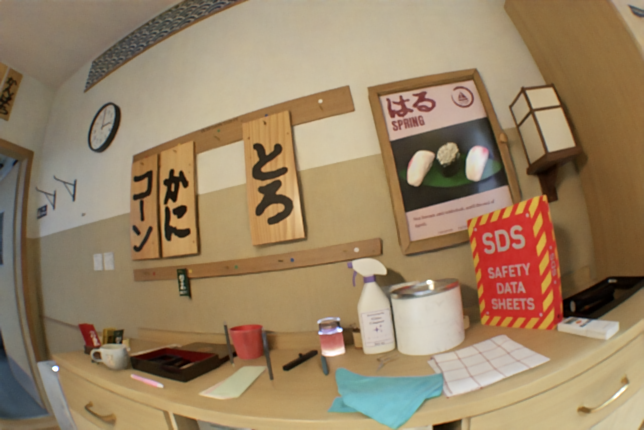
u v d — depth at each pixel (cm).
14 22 88.8
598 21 41.9
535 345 43.1
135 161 121.5
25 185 143.2
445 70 96.0
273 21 120.1
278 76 112.0
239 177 106.5
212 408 43.1
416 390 41.1
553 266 50.3
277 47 115.7
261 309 94.4
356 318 86.7
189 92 123.0
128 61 145.5
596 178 63.8
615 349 26.0
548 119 68.4
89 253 122.2
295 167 98.4
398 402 37.6
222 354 77.4
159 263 108.4
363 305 72.6
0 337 176.9
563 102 74.6
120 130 132.3
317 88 106.5
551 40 69.3
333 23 111.8
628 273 47.2
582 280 66.8
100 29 144.2
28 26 102.1
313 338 85.8
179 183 109.0
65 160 146.5
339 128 101.0
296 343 86.7
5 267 134.7
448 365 49.1
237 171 107.3
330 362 68.2
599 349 27.6
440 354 54.1
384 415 35.9
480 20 96.5
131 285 110.4
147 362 60.0
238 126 109.5
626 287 42.0
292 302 92.5
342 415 38.8
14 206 141.0
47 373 86.0
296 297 92.5
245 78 116.0
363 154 97.1
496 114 88.4
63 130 156.1
